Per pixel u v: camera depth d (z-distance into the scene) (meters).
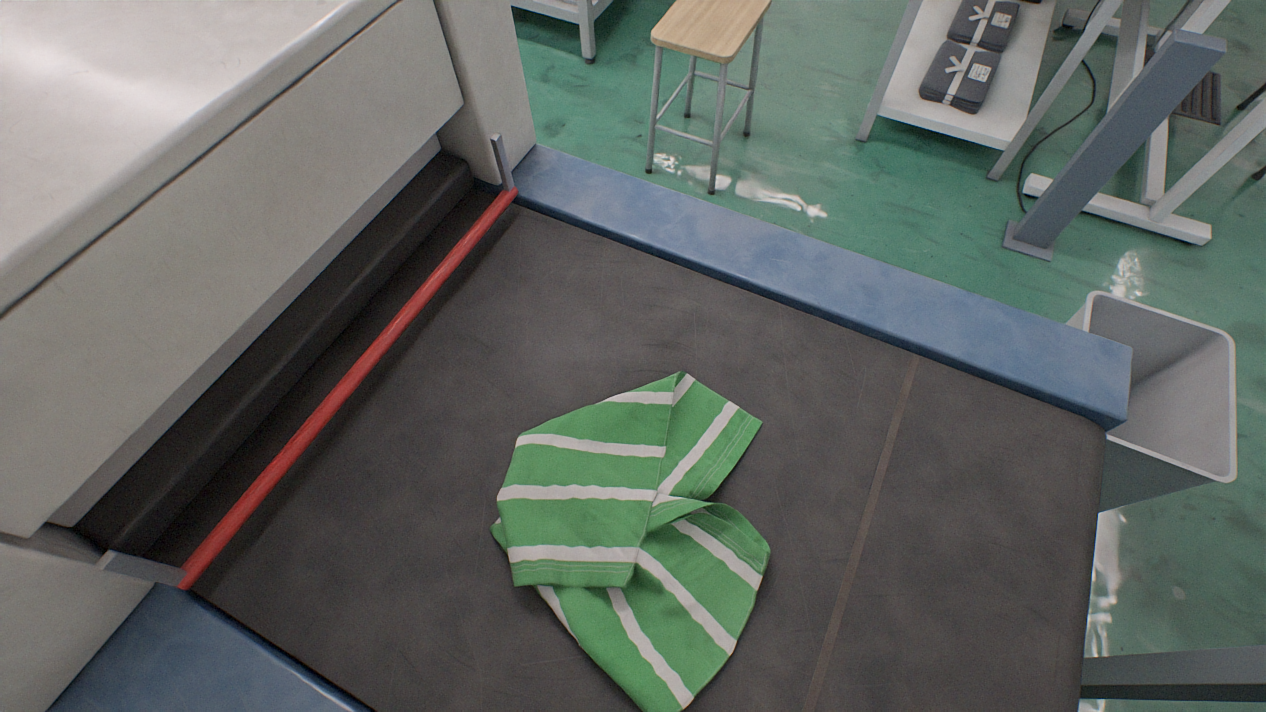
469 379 0.594
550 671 0.460
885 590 0.488
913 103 1.861
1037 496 0.526
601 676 0.458
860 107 2.070
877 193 1.856
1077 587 0.489
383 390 0.589
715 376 0.592
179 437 0.511
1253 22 2.304
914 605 0.482
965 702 0.446
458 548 0.509
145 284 0.391
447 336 0.620
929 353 0.599
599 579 0.475
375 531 0.517
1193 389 1.106
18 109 0.386
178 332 0.425
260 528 0.520
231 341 0.536
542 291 0.649
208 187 0.404
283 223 0.469
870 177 1.893
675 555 0.493
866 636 0.470
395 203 0.651
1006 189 1.859
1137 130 1.371
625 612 0.477
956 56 1.912
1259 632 1.209
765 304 0.637
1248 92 2.088
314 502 0.531
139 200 0.369
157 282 0.398
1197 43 1.202
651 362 0.601
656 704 0.433
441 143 0.694
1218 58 1.202
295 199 0.471
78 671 0.449
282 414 0.576
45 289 0.341
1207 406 1.055
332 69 0.455
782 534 0.512
